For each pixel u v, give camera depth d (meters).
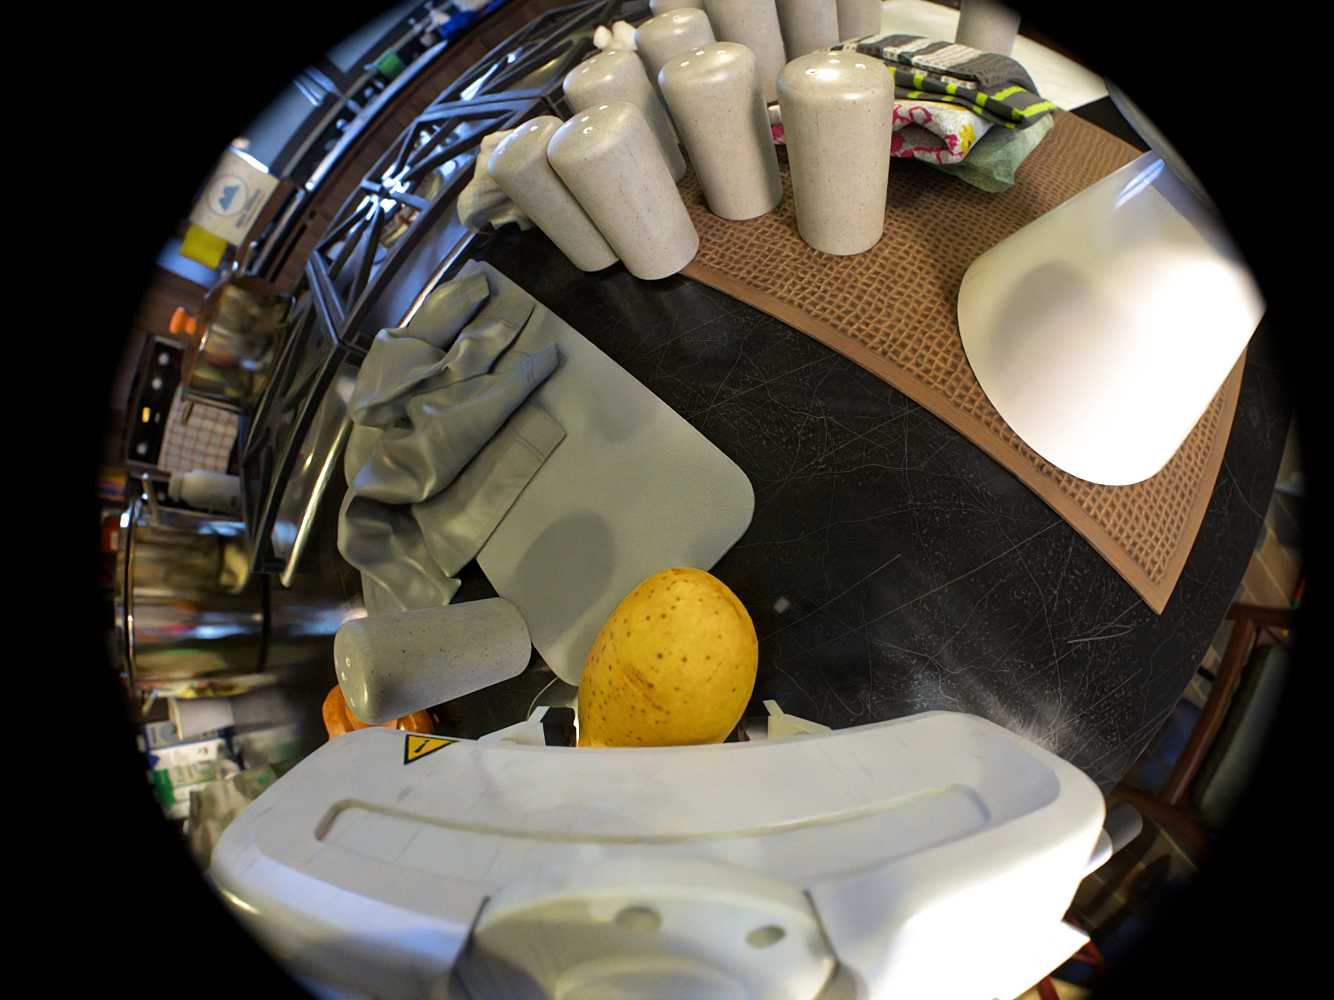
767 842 0.064
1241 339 0.052
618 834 0.064
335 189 0.846
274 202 0.711
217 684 0.483
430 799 0.065
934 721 0.099
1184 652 0.104
